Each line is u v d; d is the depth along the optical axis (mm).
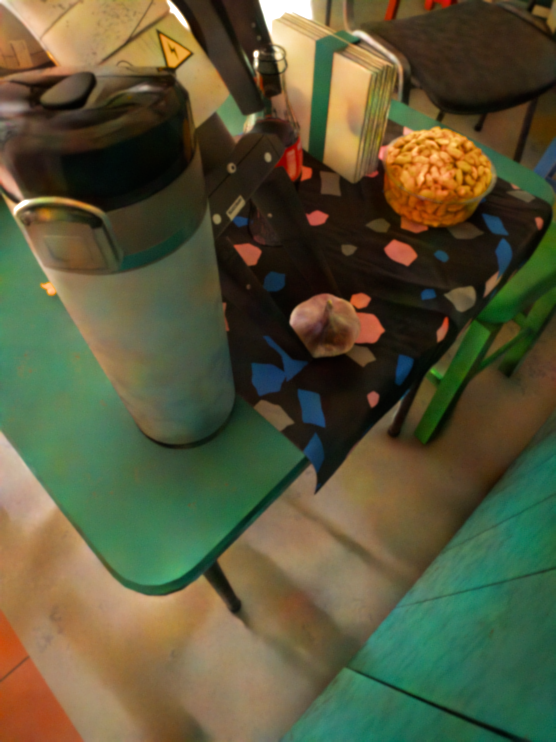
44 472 345
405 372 401
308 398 378
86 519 328
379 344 404
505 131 1779
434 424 1042
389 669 594
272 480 344
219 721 838
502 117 1829
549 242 847
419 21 1266
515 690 289
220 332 268
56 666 878
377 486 1070
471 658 395
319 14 2271
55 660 883
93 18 216
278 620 928
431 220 469
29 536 1002
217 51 318
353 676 744
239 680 873
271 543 1004
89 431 362
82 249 161
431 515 1037
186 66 242
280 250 459
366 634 916
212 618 928
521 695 278
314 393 380
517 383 1210
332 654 898
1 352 397
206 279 222
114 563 313
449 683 391
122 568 312
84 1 211
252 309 337
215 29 304
